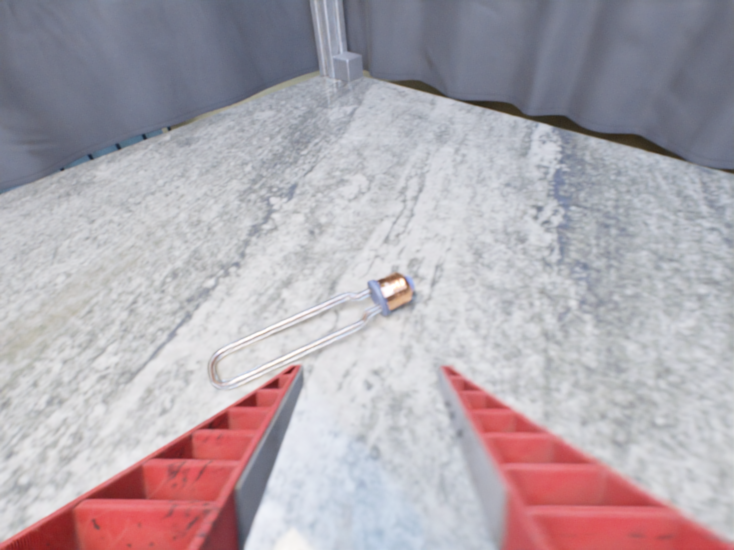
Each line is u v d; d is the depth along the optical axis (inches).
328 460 8.72
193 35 21.69
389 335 11.06
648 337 10.38
